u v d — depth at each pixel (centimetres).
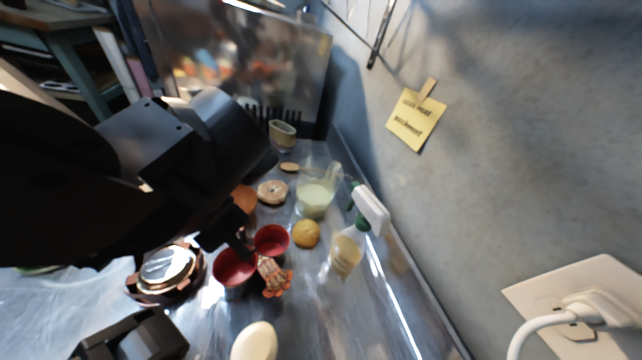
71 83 140.7
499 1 29.7
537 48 25.5
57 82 141.5
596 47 21.8
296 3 161.9
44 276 33.5
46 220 6.9
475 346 31.4
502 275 27.9
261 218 49.3
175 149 10.3
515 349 18.7
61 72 151.8
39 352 28.1
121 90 160.8
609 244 20.6
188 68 67.4
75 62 125.5
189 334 31.2
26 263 7.2
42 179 6.6
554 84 24.0
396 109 48.6
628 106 20.0
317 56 72.8
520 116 26.4
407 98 45.3
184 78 69.0
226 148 12.4
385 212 30.1
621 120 20.2
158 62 65.0
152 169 9.9
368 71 62.6
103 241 8.6
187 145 10.7
